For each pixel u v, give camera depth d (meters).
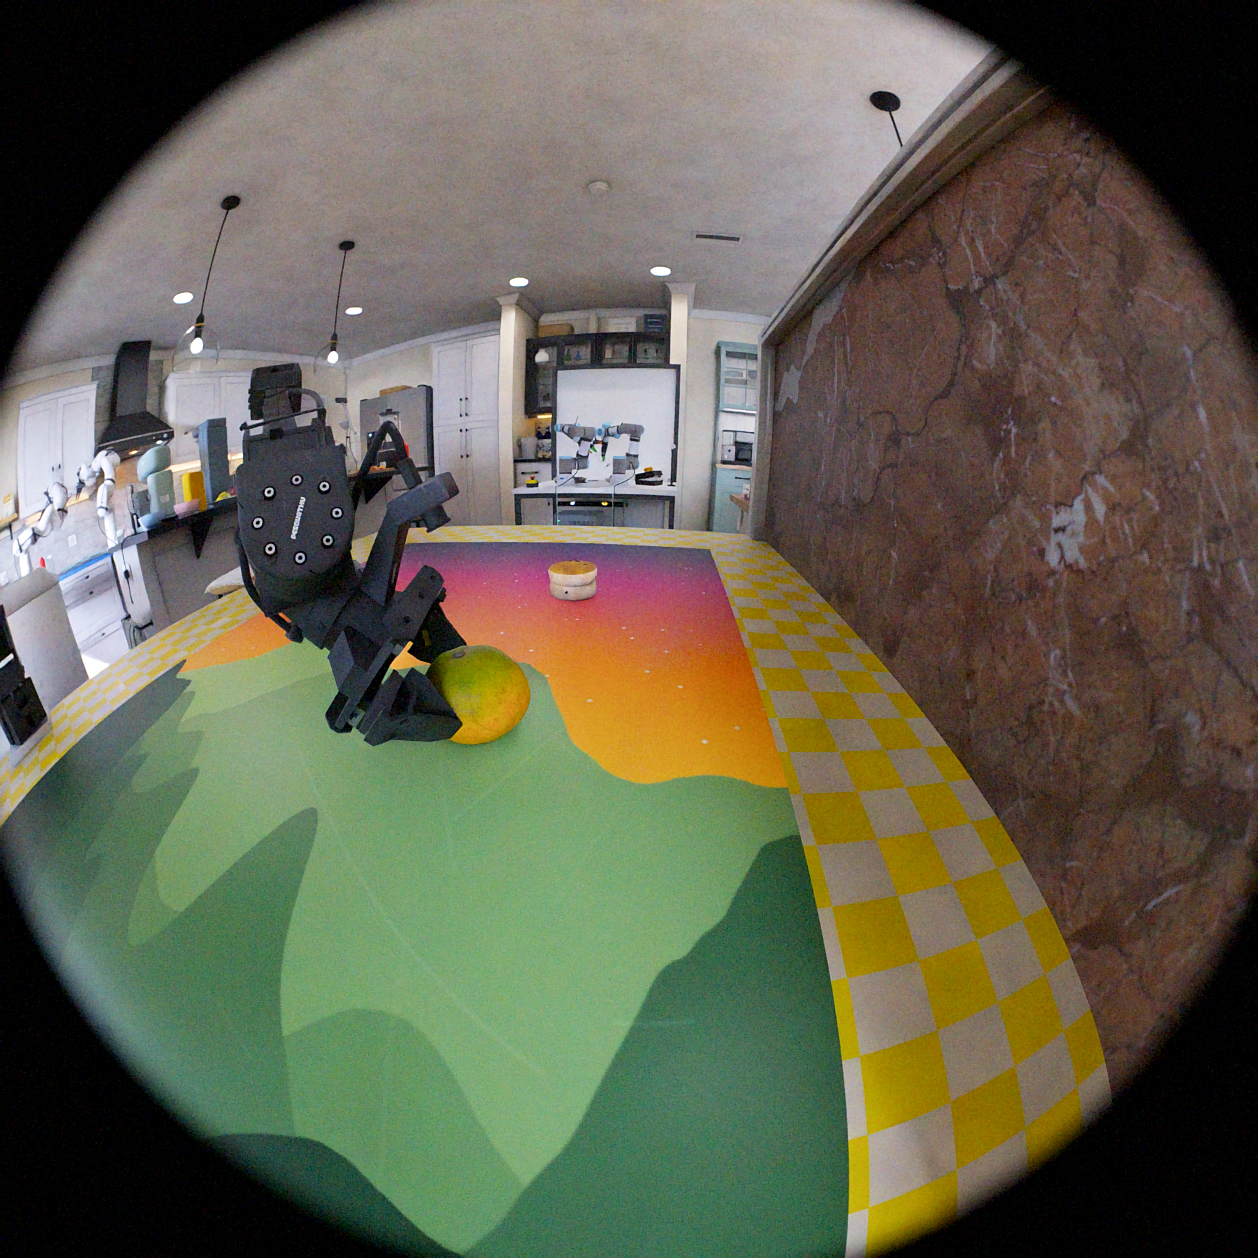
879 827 0.190
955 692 0.251
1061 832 0.112
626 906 0.156
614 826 0.202
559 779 0.235
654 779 0.238
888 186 0.157
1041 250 0.070
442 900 0.146
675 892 0.163
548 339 3.139
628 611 0.497
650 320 3.041
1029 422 0.151
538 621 0.461
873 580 0.414
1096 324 0.062
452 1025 0.088
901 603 0.350
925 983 0.093
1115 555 0.098
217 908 0.086
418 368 3.568
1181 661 0.051
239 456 2.342
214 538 1.004
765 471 0.931
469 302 2.679
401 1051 0.069
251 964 0.072
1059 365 0.107
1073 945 0.063
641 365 2.844
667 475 3.252
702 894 0.162
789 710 0.309
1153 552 0.069
